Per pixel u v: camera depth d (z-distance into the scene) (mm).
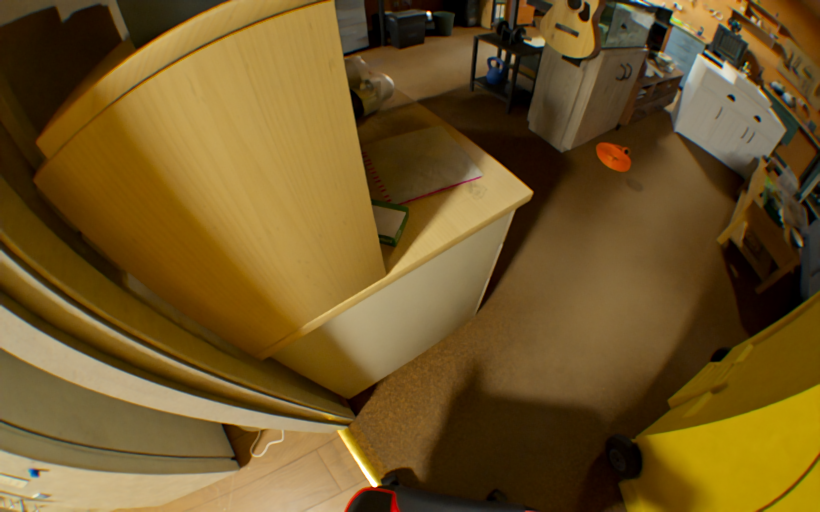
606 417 1016
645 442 736
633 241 1426
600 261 1371
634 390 1056
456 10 2903
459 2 2776
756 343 699
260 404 462
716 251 1379
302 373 635
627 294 1277
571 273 1345
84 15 159
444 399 1105
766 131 1264
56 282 117
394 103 759
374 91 668
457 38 2804
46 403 278
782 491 180
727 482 372
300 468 975
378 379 1060
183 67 133
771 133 1229
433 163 625
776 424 265
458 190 590
